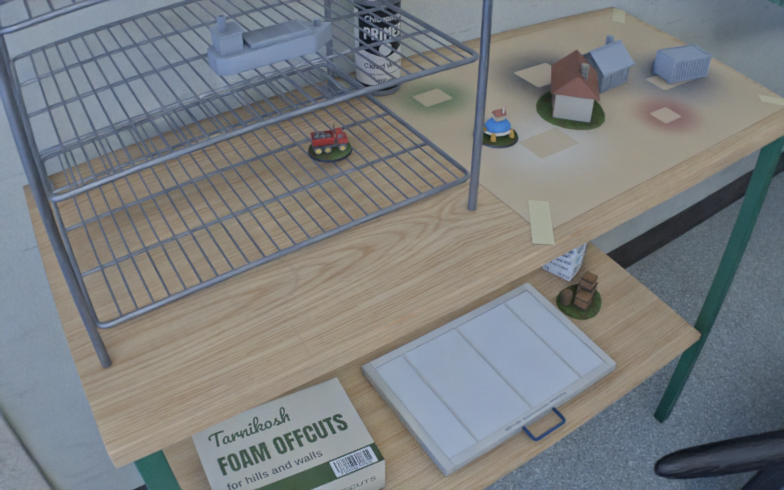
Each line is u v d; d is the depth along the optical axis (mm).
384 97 957
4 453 1020
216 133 810
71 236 738
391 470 1099
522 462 1114
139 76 628
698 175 840
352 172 821
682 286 1863
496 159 841
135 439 540
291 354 613
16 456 1039
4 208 821
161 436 551
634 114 932
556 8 1184
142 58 824
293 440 1045
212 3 835
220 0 839
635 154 854
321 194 789
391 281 683
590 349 1264
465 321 1321
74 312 648
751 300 1813
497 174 817
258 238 732
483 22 619
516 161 838
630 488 1391
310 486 983
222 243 727
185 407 567
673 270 1913
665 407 1483
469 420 1151
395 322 643
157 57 836
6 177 799
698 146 873
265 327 637
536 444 1131
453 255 711
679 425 1509
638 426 1515
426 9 1031
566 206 771
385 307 656
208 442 1038
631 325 1331
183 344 620
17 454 1031
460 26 1088
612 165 834
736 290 1845
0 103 741
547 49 1086
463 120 910
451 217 757
